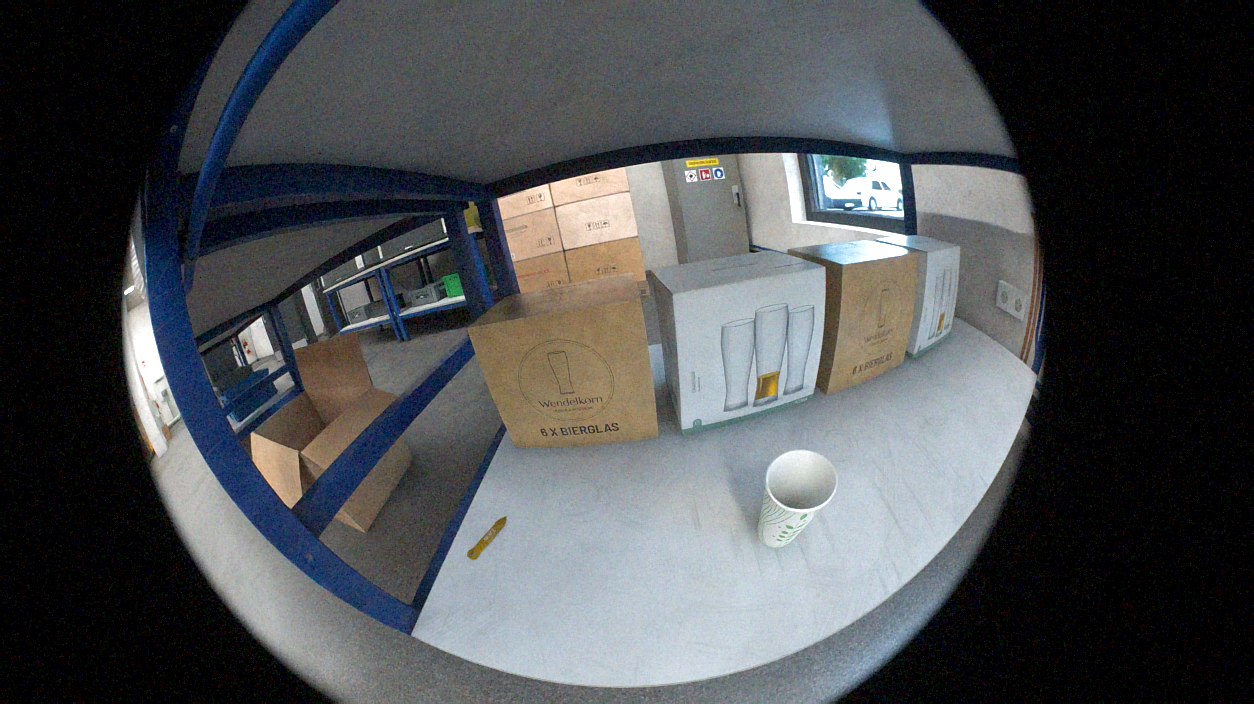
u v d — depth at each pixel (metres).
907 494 0.137
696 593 0.182
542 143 0.444
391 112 0.184
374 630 0.214
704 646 0.117
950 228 0.342
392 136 0.232
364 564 0.407
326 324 2.821
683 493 0.323
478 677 0.176
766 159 1.648
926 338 0.312
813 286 0.336
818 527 0.191
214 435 0.058
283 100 0.075
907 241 0.351
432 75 0.157
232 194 0.089
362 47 0.084
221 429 0.067
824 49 0.122
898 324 0.321
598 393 0.423
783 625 0.101
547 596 0.211
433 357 1.954
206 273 0.168
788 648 0.071
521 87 0.229
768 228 1.944
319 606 0.195
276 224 0.203
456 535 0.303
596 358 0.404
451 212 0.674
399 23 0.081
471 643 0.141
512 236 2.171
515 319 0.398
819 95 0.238
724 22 0.129
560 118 0.344
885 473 0.191
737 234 2.235
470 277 0.728
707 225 2.247
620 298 0.386
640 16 0.133
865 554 0.117
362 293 3.481
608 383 0.416
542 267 2.228
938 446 0.146
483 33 0.126
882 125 0.267
